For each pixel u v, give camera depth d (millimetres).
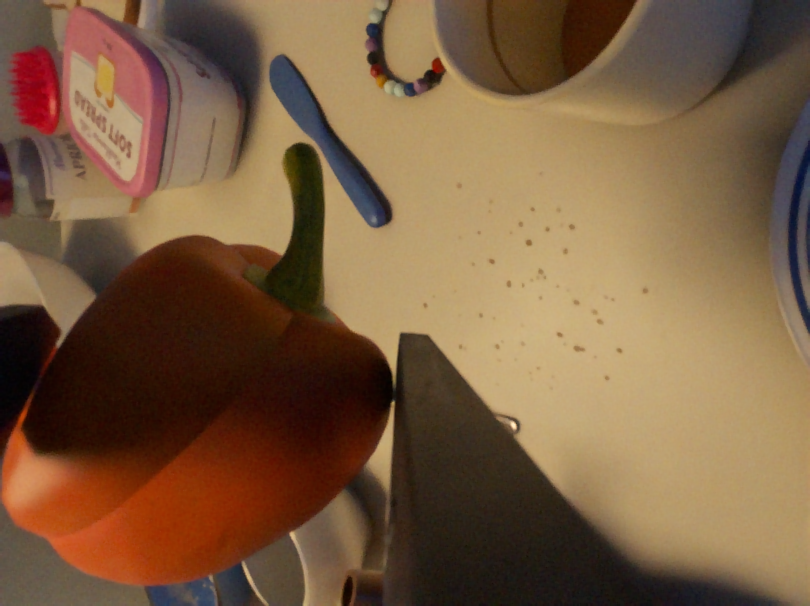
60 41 621
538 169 281
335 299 398
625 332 264
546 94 170
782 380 225
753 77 217
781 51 210
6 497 120
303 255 136
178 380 109
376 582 242
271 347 116
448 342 336
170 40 442
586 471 288
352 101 359
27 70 571
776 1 209
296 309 130
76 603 947
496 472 64
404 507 66
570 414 290
